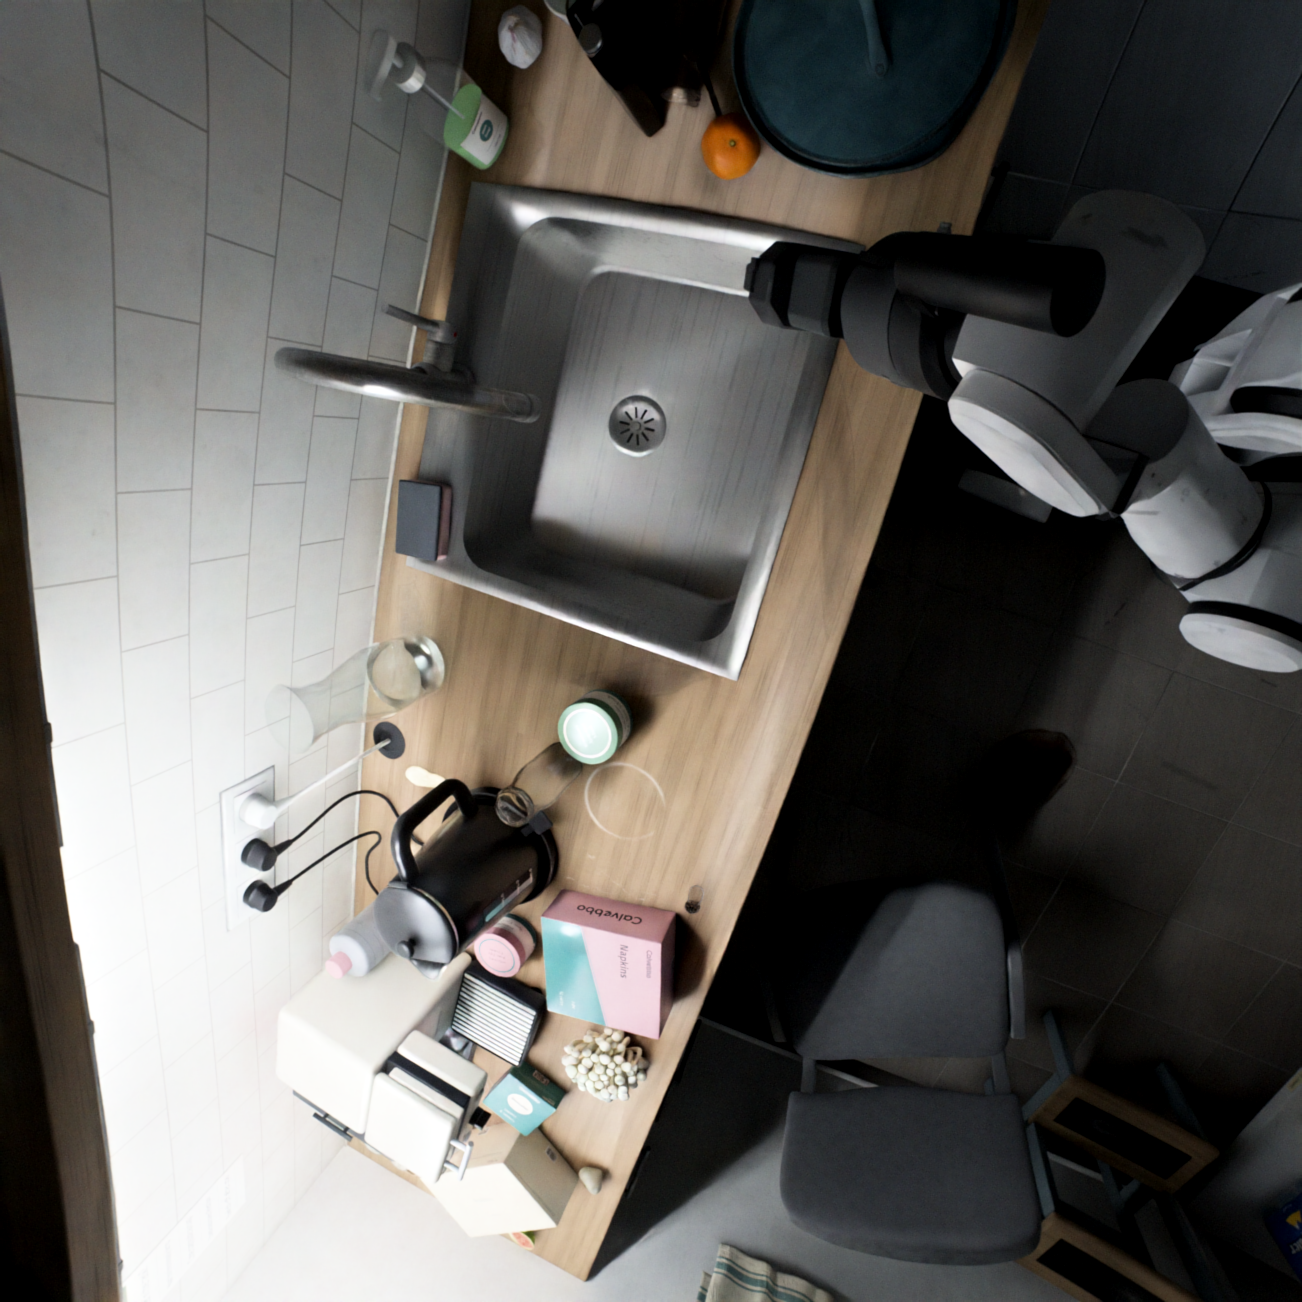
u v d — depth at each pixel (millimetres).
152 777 642
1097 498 312
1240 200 1144
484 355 772
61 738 535
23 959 345
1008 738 1560
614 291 860
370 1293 1136
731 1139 1617
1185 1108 1509
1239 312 1064
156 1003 731
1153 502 342
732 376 846
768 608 753
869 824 1729
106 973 651
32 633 299
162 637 606
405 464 847
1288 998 1497
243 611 697
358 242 659
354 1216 1241
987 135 560
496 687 892
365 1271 1163
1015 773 1575
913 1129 1234
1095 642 1442
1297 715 1338
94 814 587
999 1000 1228
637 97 582
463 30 671
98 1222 462
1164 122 1148
